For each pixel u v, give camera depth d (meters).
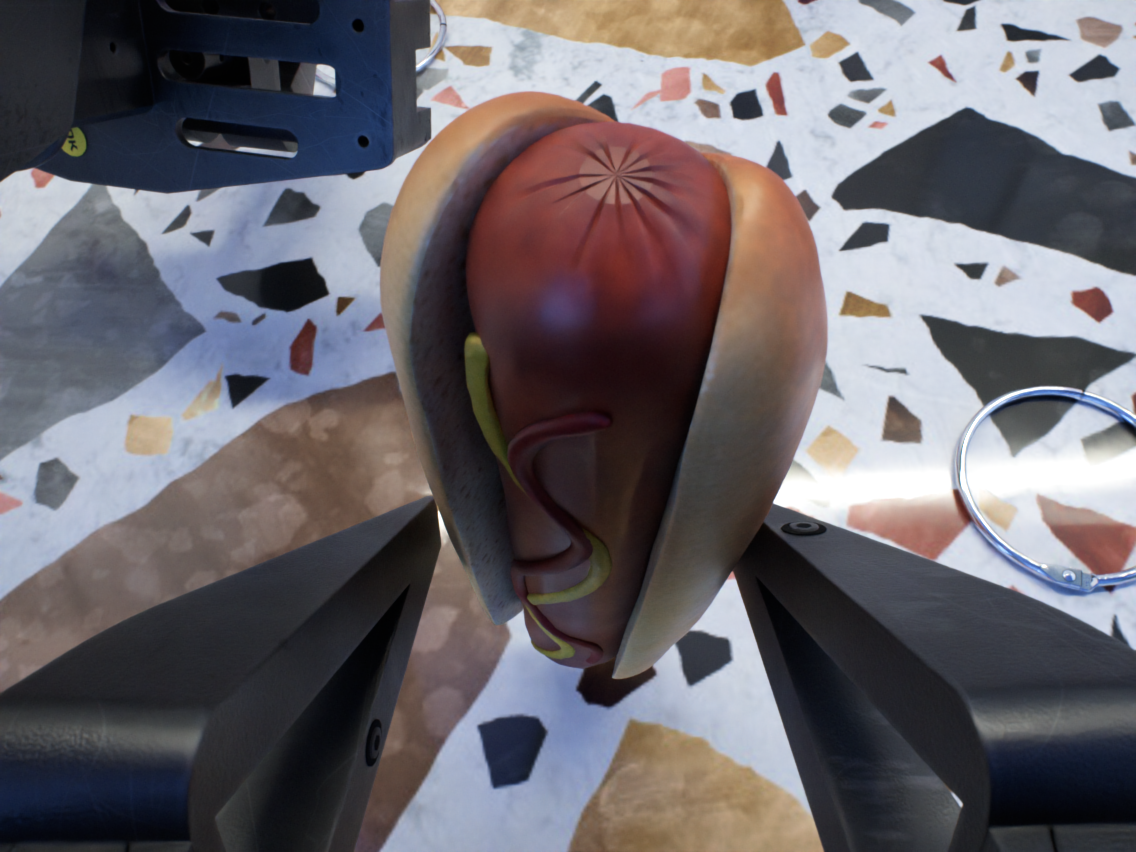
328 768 0.107
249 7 0.206
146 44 0.201
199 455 0.255
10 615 0.237
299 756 0.109
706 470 0.076
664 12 0.322
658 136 0.069
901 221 0.269
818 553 0.108
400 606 0.126
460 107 0.309
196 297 0.281
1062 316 0.249
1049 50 0.296
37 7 0.146
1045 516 0.223
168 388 0.266
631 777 0.204
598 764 0.206
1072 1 0.305
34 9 0.145
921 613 0.088
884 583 0.097
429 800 0.206
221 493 0.248
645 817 0.200
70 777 0.069
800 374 0.072
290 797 0.105
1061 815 0.068
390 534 0.121
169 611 0.092
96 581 0.239
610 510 0.096
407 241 0.072
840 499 0.230
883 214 0.271
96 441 0.260
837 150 0.284
